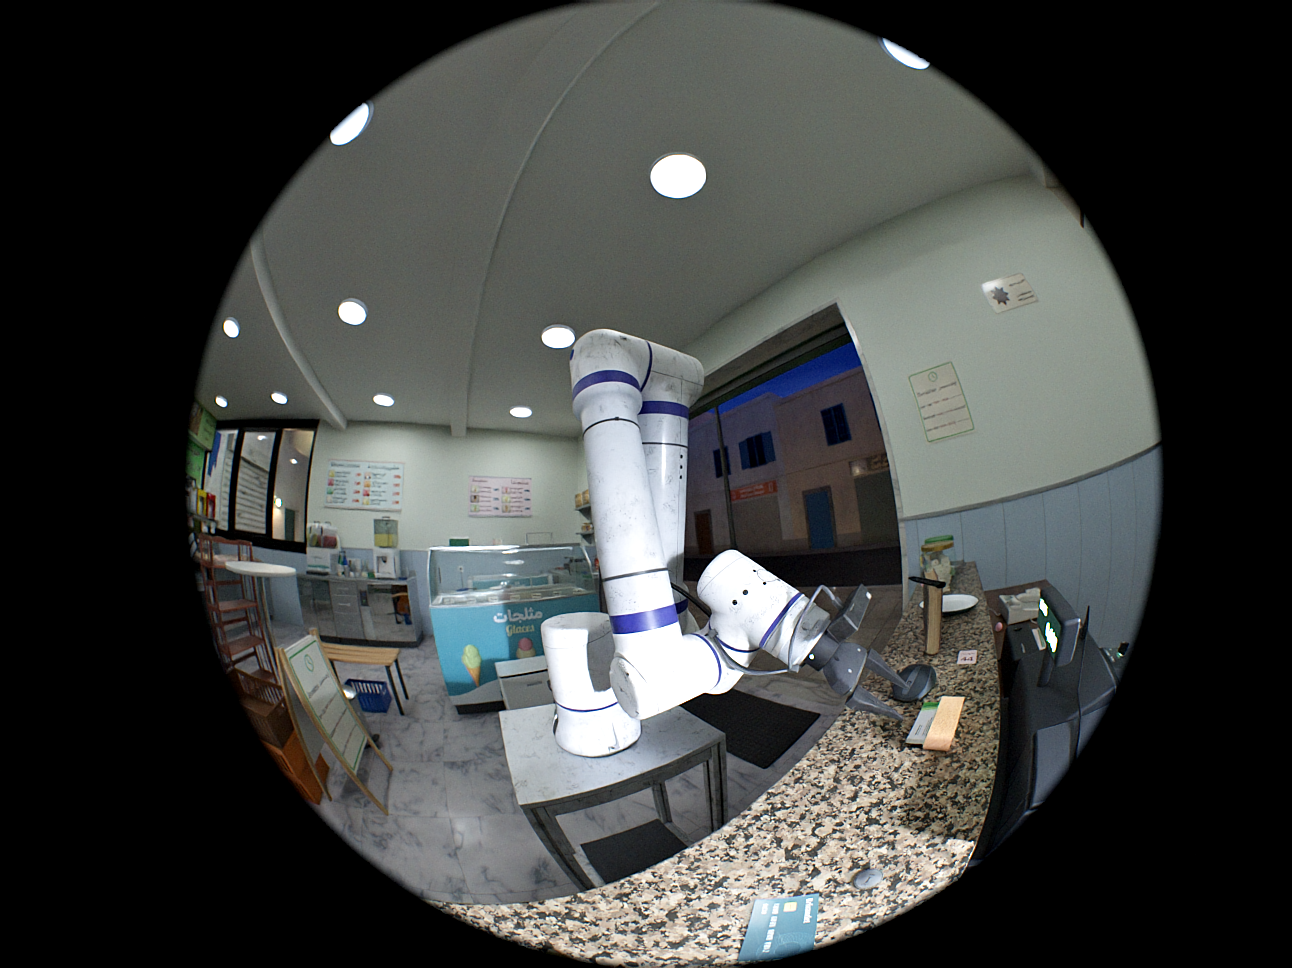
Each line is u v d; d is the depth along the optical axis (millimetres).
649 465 582
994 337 776
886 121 384
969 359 924
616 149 817
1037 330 534
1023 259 441
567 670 458
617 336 516
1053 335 449
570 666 460
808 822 141
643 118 645
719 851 125
